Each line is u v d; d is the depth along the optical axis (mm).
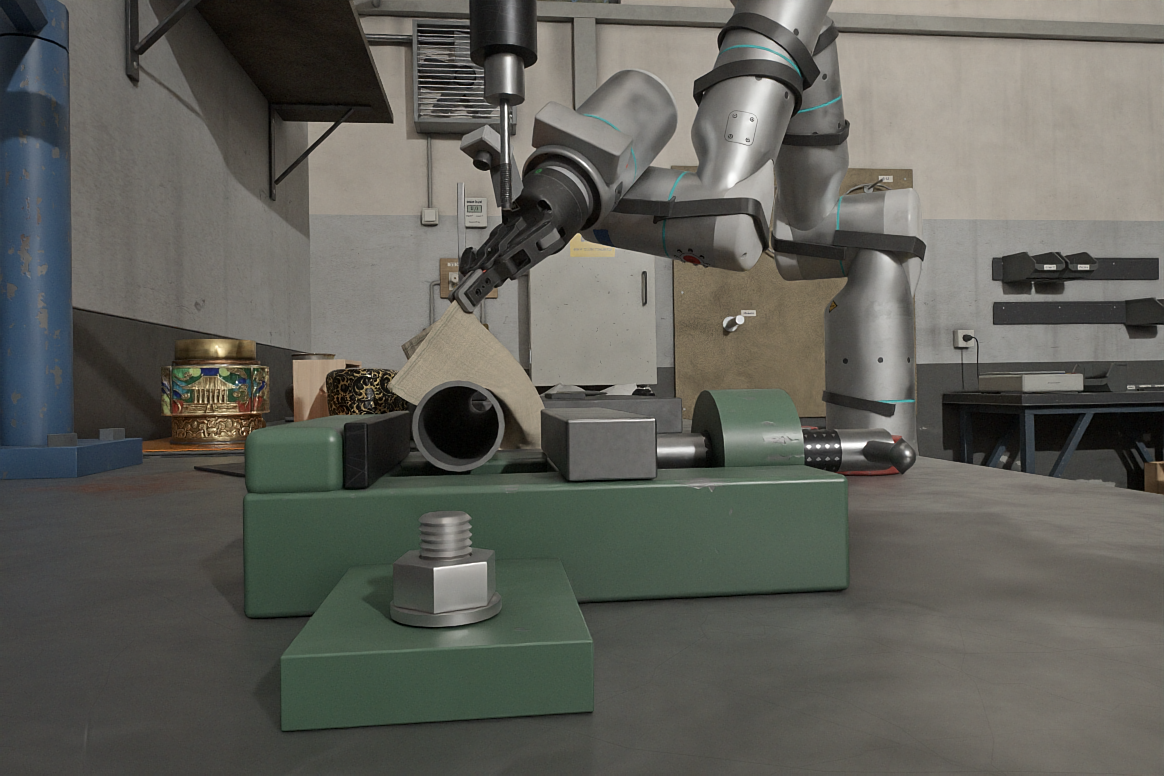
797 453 234
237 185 1319
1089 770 110
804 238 1163
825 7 926
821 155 1099
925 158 3933
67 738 125
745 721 128
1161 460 4064
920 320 3923
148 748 121
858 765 112
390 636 135
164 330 1013
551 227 709
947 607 190
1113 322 4026
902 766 112
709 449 245
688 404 3767
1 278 547
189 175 1106
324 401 1090
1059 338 4006
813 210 1144
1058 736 120
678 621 182
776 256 1191
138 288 940
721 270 3790
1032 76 4001
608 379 3553
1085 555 243
